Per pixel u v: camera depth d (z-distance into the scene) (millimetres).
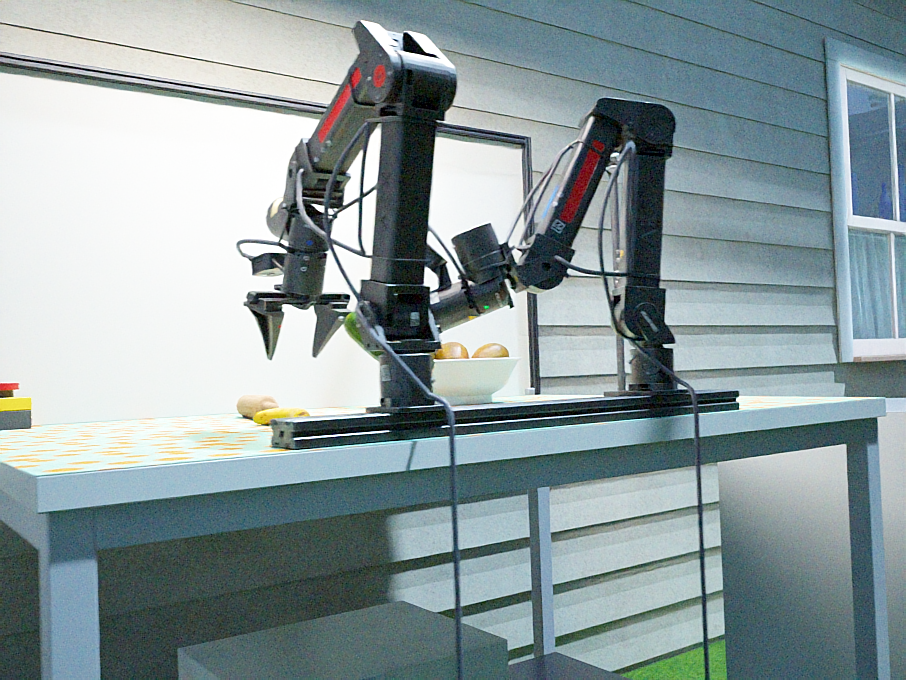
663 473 2831
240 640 1378
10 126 1577
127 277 1684
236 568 1970
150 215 1715
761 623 1893
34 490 735
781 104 3309
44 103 1612
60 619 749
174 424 1454
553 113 2604
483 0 2460
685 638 2854
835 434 1434
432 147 977
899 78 3809
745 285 3130
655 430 1172
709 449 1250
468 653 1292
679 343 2904
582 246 2657
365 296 1006
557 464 1082
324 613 2095
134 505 788
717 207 3054
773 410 1324
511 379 2221
